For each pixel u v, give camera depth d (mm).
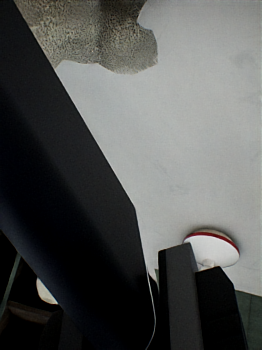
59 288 76
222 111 321
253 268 474
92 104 351
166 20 277
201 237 433
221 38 277
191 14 270
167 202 425
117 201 99
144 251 102
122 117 354
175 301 88
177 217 440
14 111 66
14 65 74
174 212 435
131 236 97
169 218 445
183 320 84
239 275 494
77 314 79
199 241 436
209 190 394
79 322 80
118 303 80
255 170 359
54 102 86
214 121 331
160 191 415
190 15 271
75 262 74
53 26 221
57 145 77
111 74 323
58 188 71
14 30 81
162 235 473
